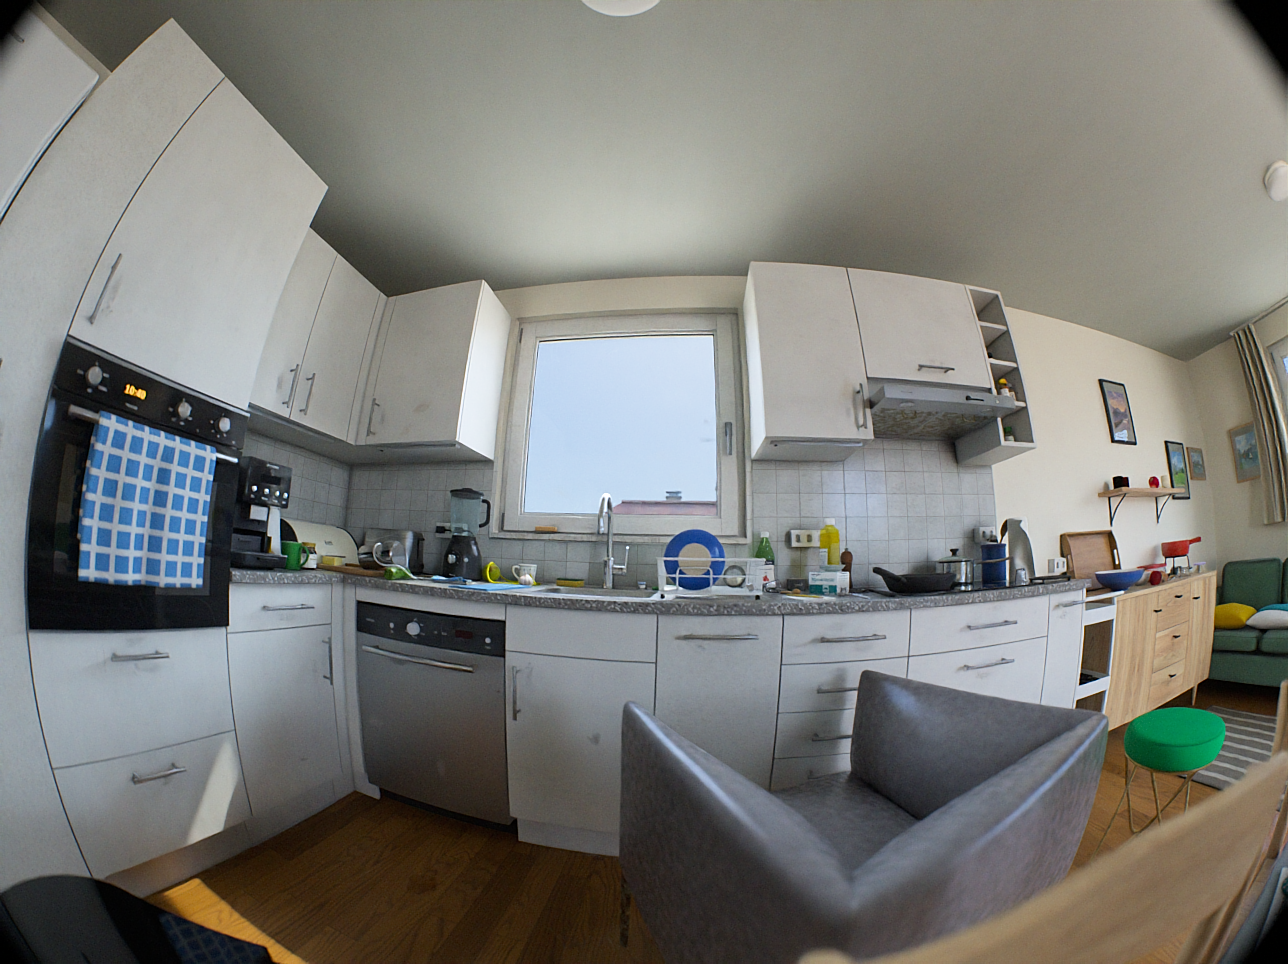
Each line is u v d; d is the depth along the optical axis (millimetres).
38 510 293
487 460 1961
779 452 1672
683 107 1051
